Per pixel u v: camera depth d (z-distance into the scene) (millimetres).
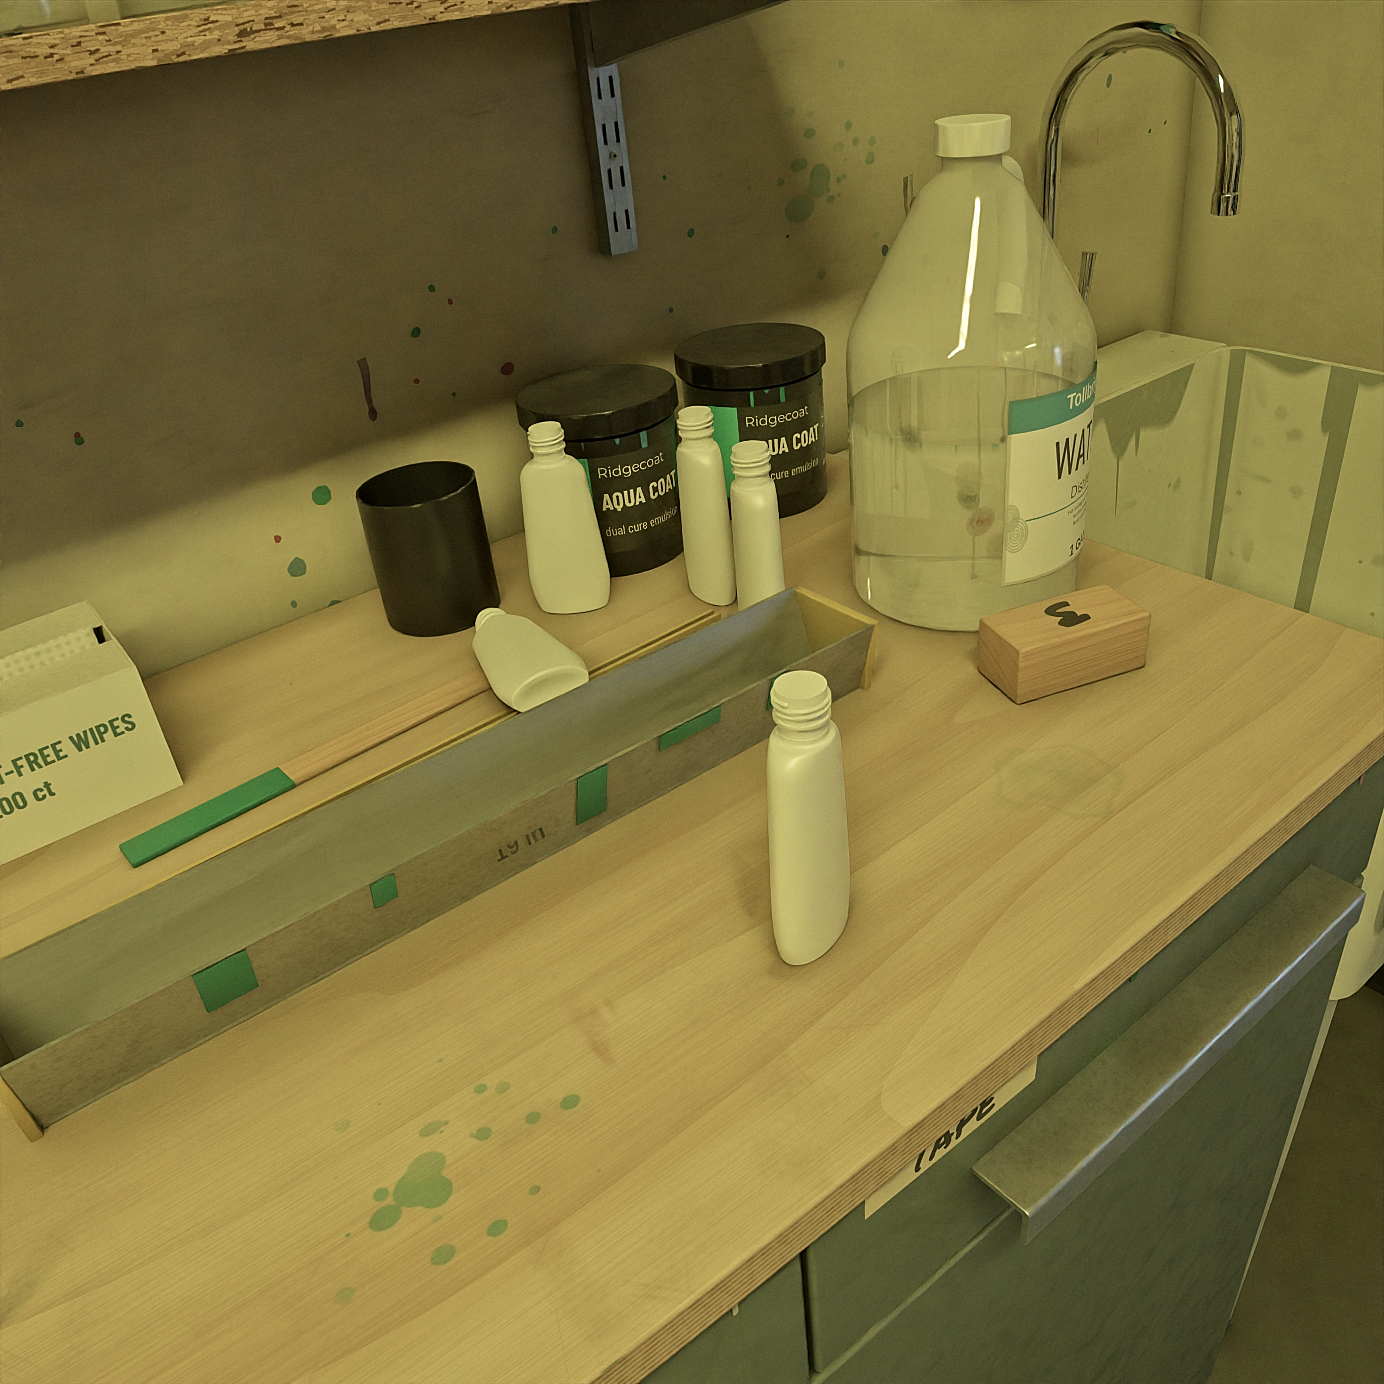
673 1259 405
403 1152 455
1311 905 639
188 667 822
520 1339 385
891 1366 563
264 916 561
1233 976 603
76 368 716
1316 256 1260
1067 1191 520
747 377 866
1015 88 1120
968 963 509
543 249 882
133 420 749
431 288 839
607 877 583
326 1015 522
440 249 832
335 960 540
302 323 792
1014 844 572
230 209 736
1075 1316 724
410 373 854
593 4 807
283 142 740
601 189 878
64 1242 432
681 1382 437
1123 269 1333
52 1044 454
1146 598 763
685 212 946
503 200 847
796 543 888
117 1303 409
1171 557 1379
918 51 1029
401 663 793
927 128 1070
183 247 728
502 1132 458
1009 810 594
